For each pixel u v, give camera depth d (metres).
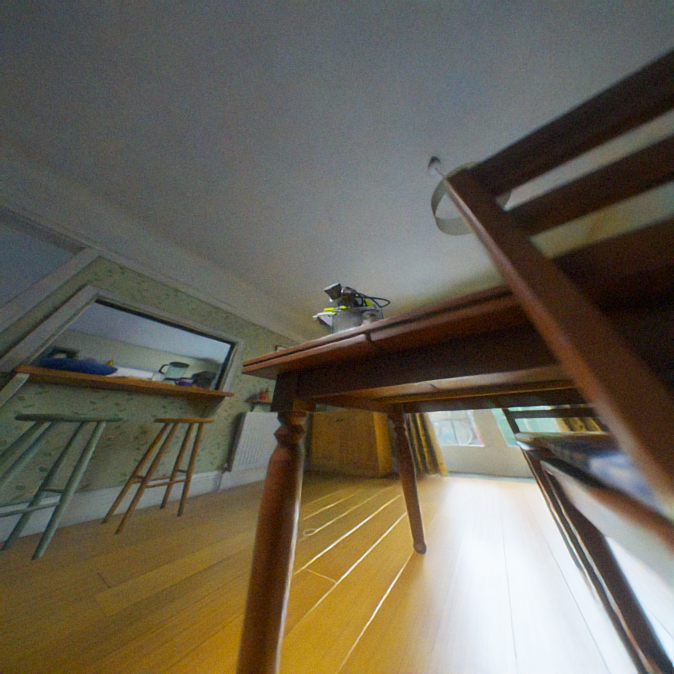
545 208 0.192
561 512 0.459
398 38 0.921
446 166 1.377
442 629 0.444
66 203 1.406
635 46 0.953
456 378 0.298
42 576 0.637
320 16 0.869
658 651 0.245
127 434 1.265
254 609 0.279
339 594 0.544
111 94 1.057
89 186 1.445
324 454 2.208
